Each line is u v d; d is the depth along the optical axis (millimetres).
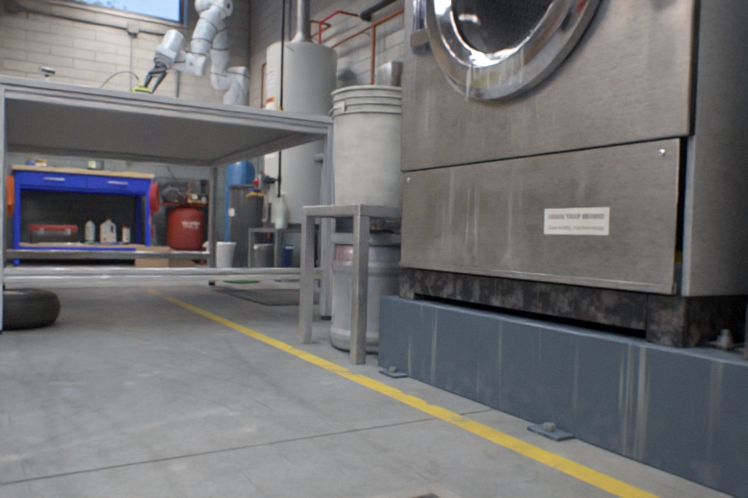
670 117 1065
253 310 3034
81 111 2613
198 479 961
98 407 1329
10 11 6087
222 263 5757
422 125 1681
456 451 1118
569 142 1251
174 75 6919
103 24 6524
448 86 1586
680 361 1024
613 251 1163
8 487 912
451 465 1049
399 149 1982
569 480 998
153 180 6851
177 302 3277
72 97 2247
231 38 7221
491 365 1411
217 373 1676
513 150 1386
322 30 5515
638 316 1126
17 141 3609
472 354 1467
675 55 1058
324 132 2719
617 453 1126
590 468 1053
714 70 1068
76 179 5943
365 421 1283
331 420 1283
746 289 1143
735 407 947
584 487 971
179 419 1261
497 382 1394
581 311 1235
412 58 1724
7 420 1224
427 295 1755
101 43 6537
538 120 1323
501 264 1419
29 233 6052
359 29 5133
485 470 1031
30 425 1197
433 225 1639
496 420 1316
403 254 1758
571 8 1193
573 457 1104
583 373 1191
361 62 5098
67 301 3187
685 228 1062
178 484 940
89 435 1149
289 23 6308
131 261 6773
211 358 1870
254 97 7186
